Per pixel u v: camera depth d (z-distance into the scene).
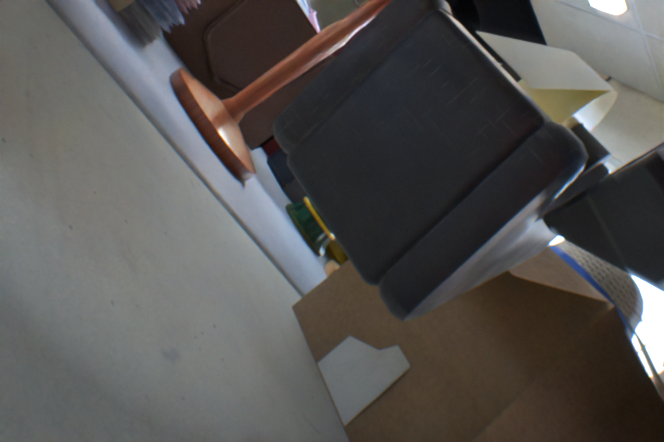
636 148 3.767
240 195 0.567
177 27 0.866
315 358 0.402
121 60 0.468
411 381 0.359
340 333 0.408
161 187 0.336
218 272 0.329
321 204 0.145
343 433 0.348
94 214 0.227
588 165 0.204
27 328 0.145
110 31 0.507
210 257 0.334
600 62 4.320
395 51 0.147
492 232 0.128
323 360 0.397
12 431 0.120
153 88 0.516
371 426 0.349
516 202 0.127
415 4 0.148
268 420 0.252
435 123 0.138
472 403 0.333
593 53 4.327
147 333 0.202
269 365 0.303
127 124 0.358
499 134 0.132
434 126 0.138
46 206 0.196
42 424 0.129
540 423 0.336
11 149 0.199
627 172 0.107
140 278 0.227
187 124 0.556
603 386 0.353
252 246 0.461
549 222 0.153
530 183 0.127
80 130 0.274
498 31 0.619
